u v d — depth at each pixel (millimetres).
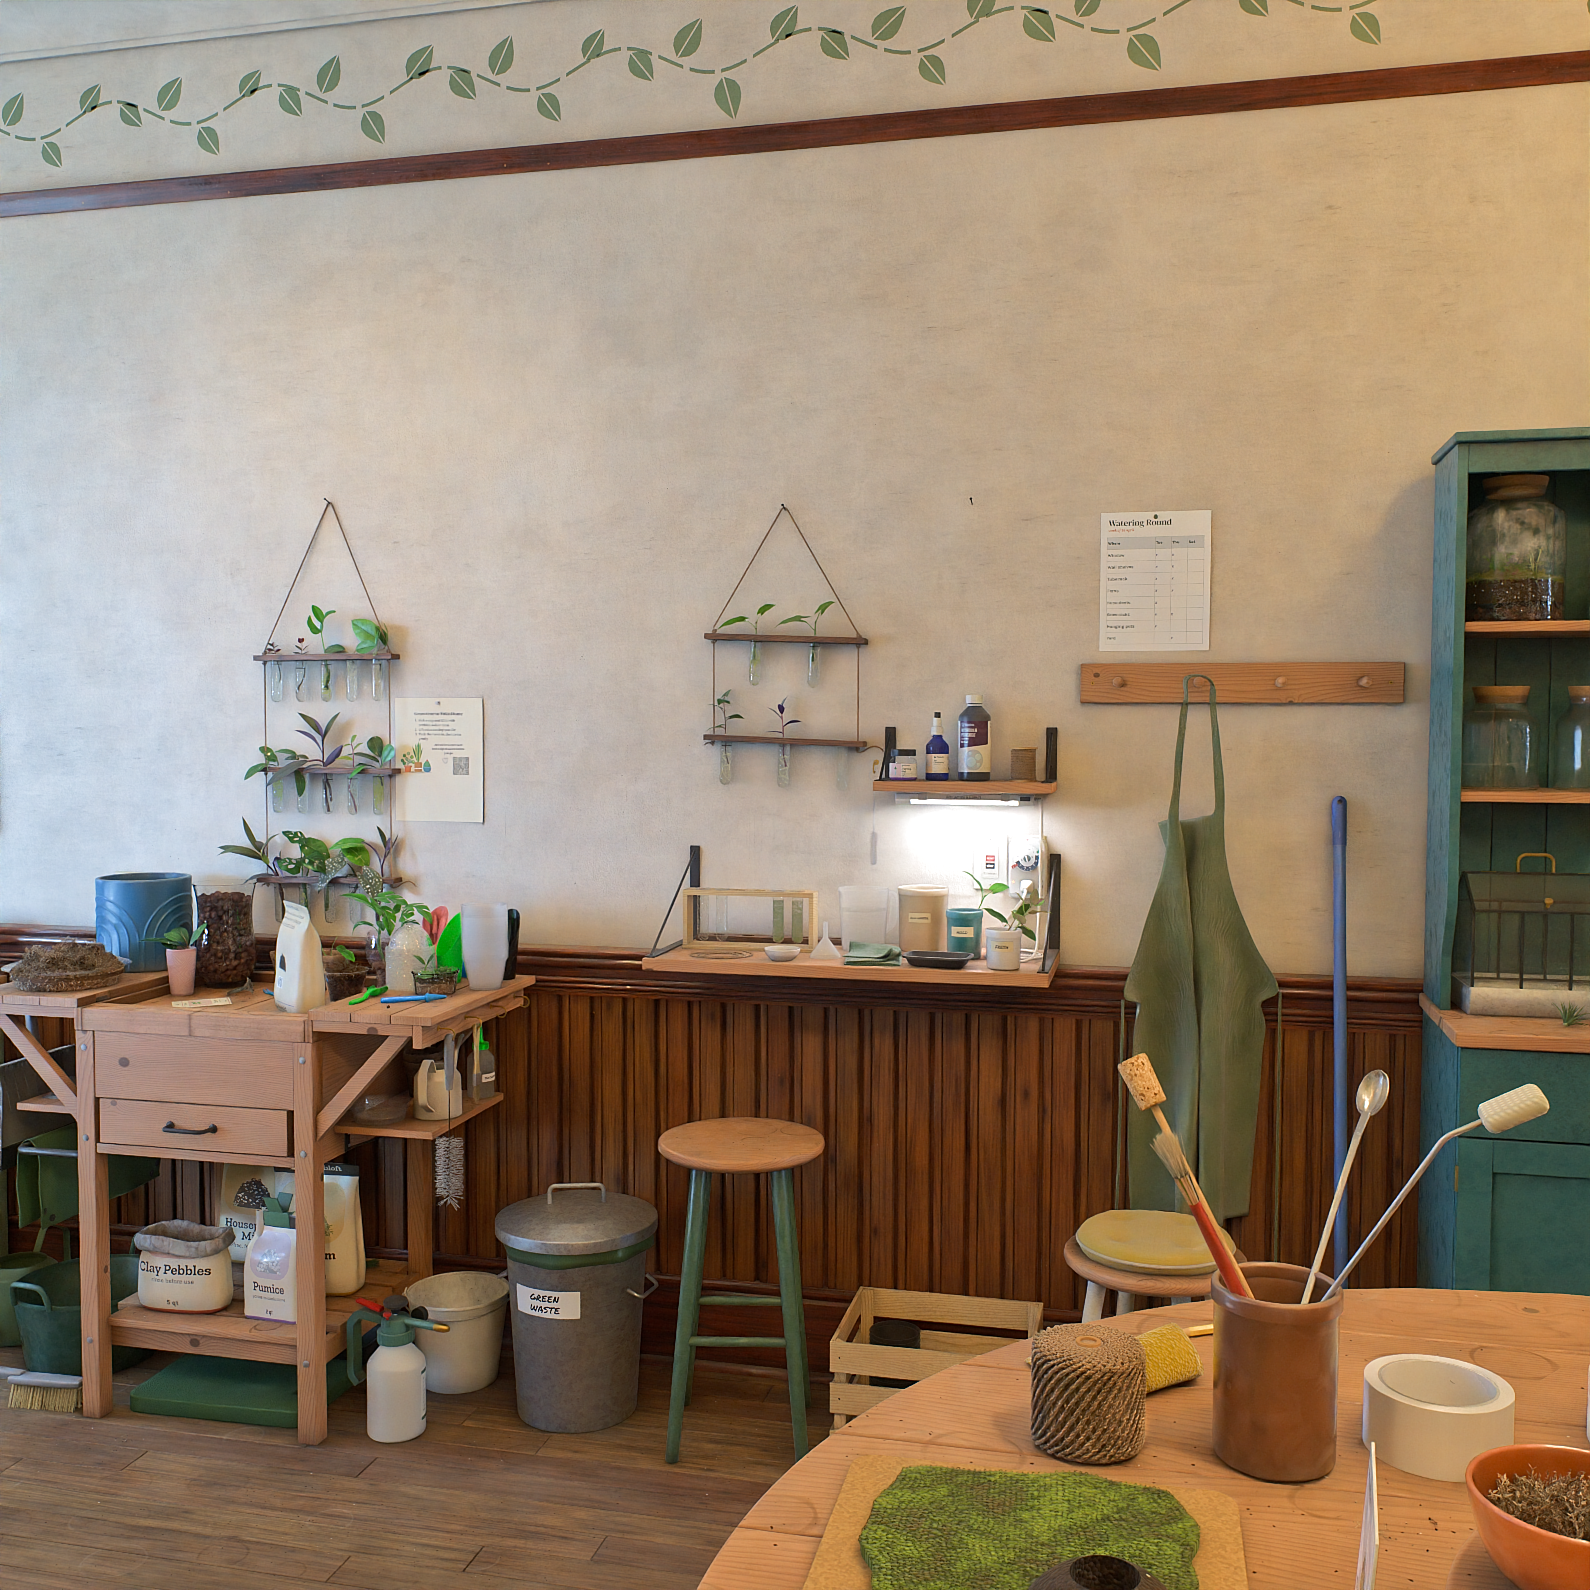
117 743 3704
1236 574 3085
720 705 3348
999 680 3205
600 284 3367
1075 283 3131
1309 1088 3096
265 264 3553
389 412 3498
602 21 3338
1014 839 3168
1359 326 3009
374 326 3497
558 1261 3037
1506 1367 1257
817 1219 3337
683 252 3320
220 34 3540
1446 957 2811
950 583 3219
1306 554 3052
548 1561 2622
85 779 3729
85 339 3673
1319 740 3062
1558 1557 814
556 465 3410
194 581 3635
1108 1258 2752
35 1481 2892
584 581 3407
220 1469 2940
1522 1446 914
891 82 3199
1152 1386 1198
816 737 3301
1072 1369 1084
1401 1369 1149
